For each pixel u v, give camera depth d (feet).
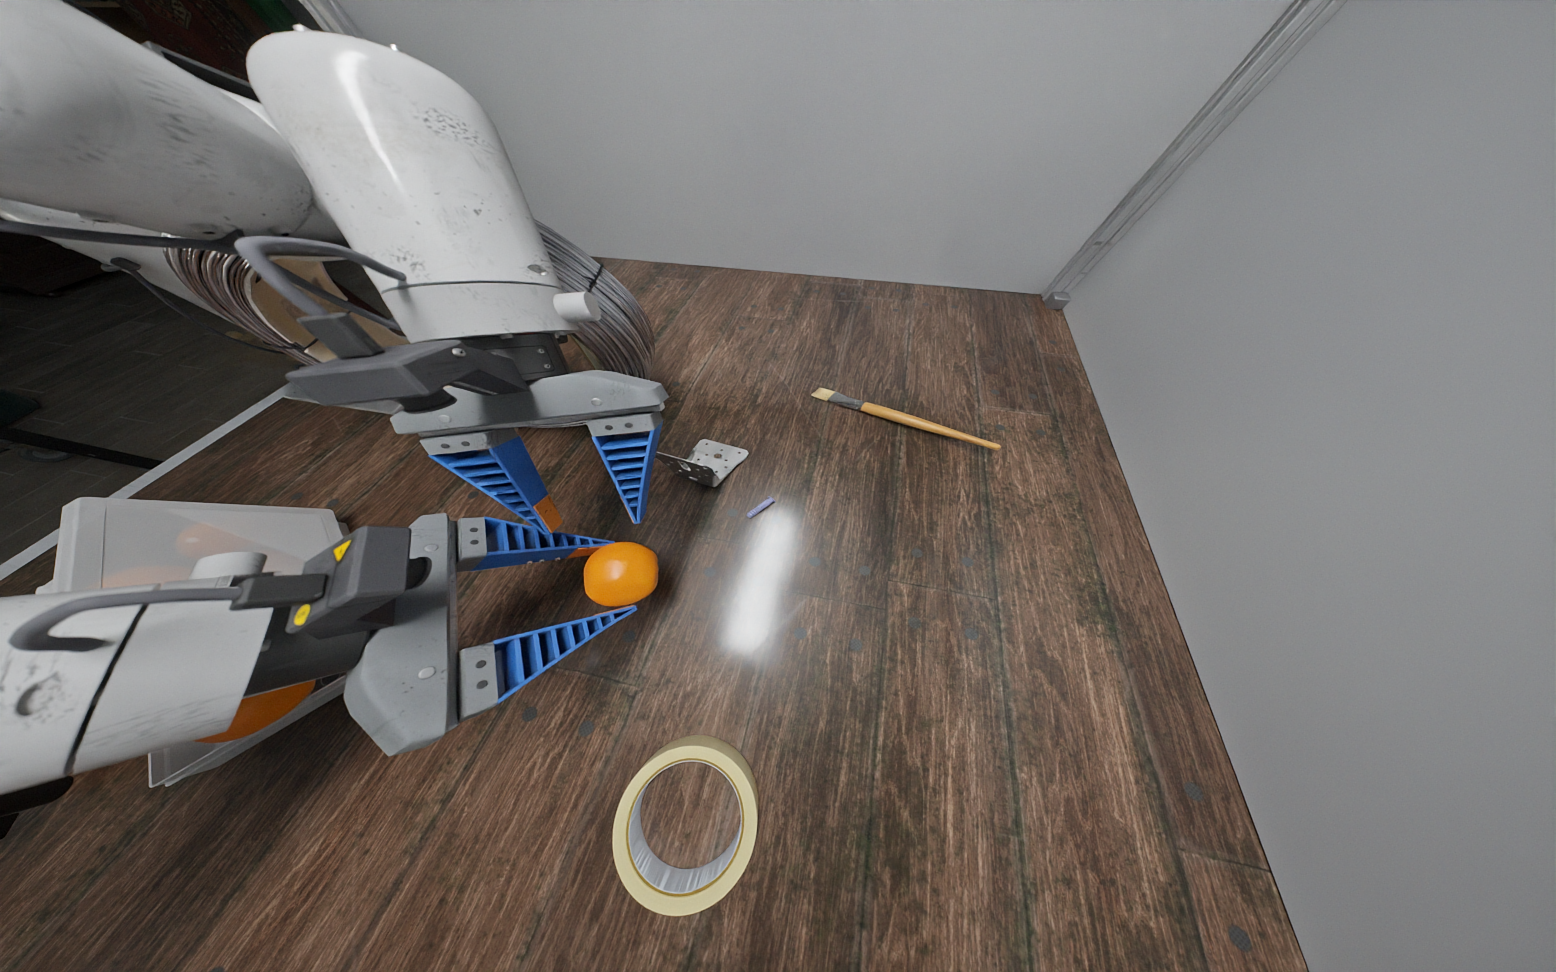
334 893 0.805
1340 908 0.711
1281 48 1.204
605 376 0.661
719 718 0.989
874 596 1.179
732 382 1.806
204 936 0.771
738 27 1.430
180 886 0.814
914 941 0.758
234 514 1.059
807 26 1.394
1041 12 1.263
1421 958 0.621
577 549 0.890
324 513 1.250
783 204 2.042
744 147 1.814
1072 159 1.623
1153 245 1.596
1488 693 0.621
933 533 1.309
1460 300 0.752
